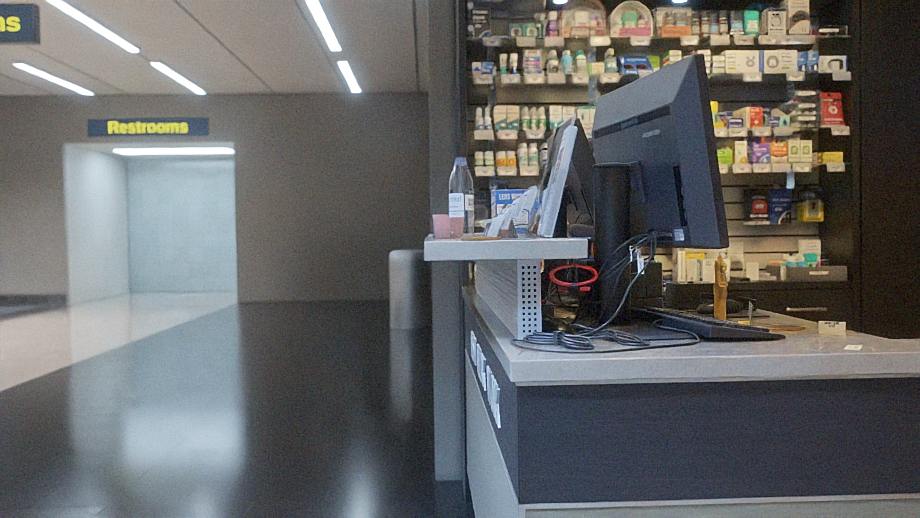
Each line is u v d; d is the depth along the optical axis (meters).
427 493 3.715
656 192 1.779
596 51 3.746
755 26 3.594
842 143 3.684
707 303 2.210
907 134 3.605
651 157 1.776
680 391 1.514
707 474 1.520
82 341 9.341
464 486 3.646
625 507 1.516
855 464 1.530
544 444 1.507
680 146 1.641
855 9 3.581
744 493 1.524
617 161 1.965
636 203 1.893
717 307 2.070
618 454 1.513
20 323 11.427
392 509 3.506
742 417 1.520
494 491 2.072
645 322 1.972
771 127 3.611
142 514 3.492
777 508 1.527
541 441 1.507
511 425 1.618
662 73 1.739
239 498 3.684
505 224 1.890
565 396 1.506
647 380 1.509
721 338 1.745
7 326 11.060
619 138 1.931
